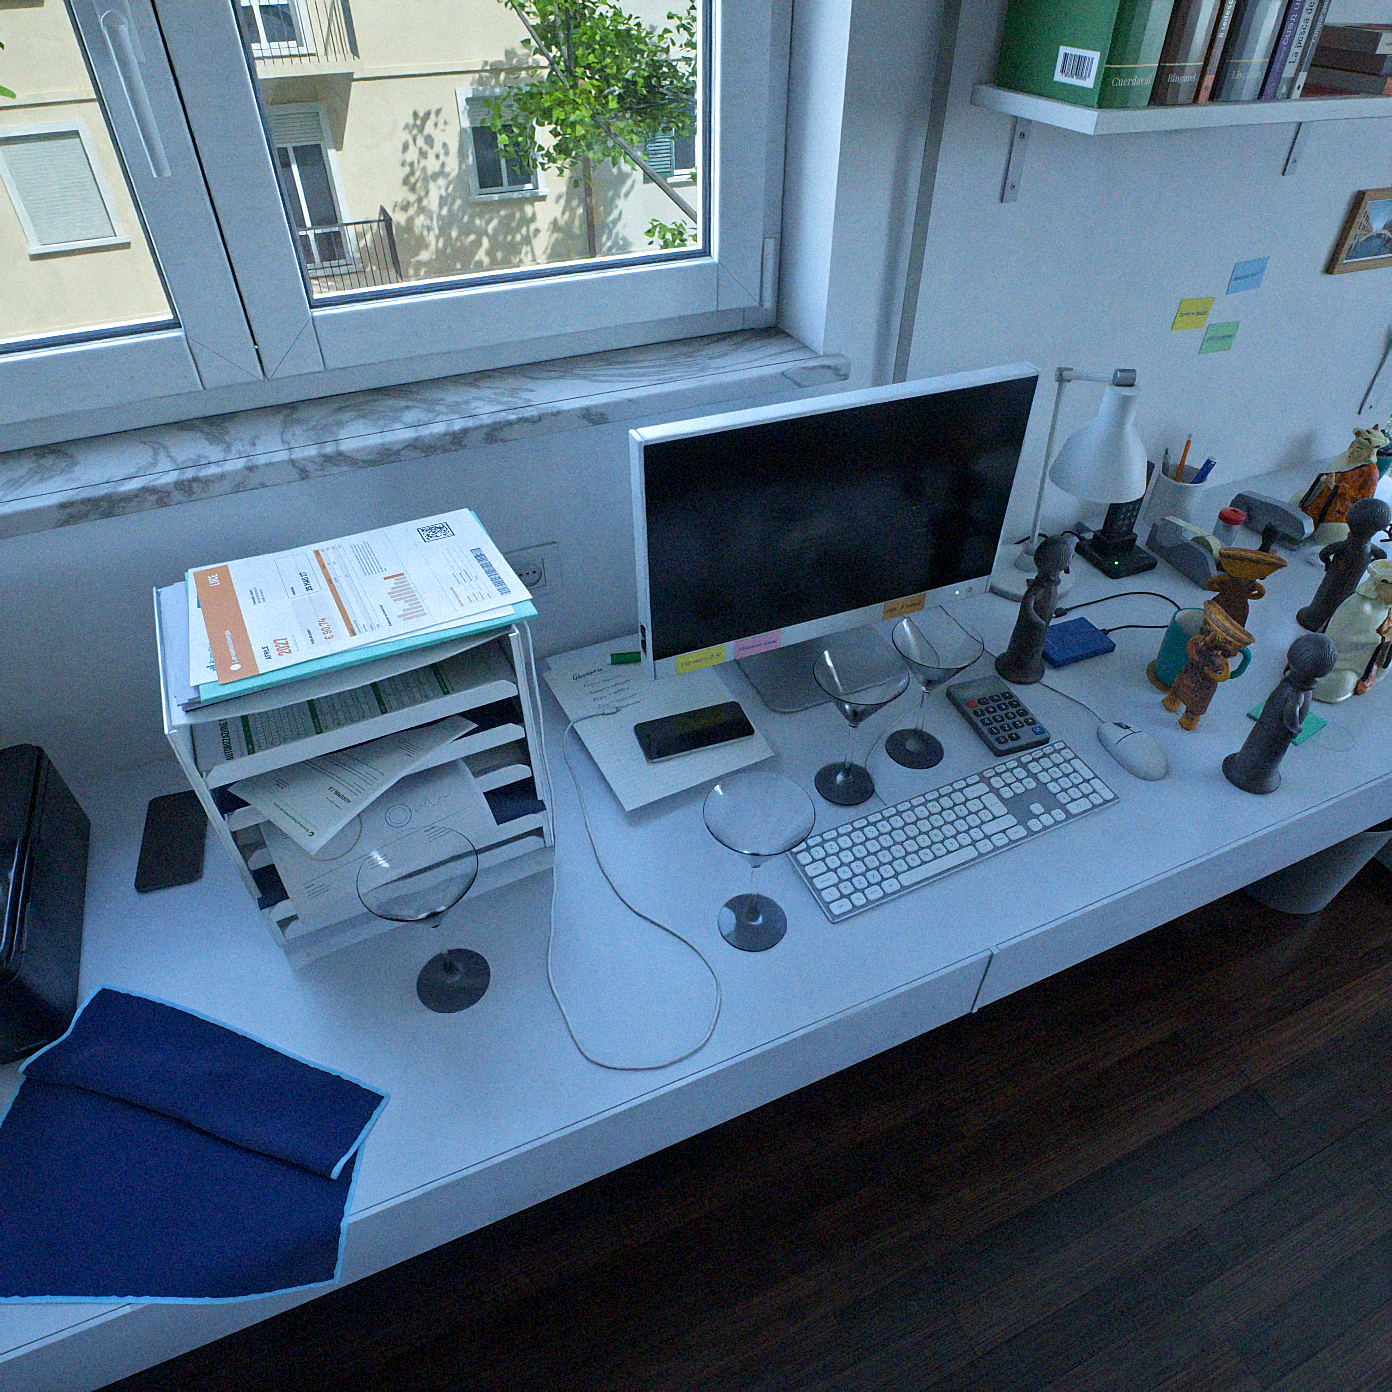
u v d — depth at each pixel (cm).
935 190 116.4
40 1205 78.5
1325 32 114.9
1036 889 105.1
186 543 105.1
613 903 103.6
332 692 83.7
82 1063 87.7
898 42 103.2
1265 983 180.8
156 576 106.0
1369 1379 130.5
